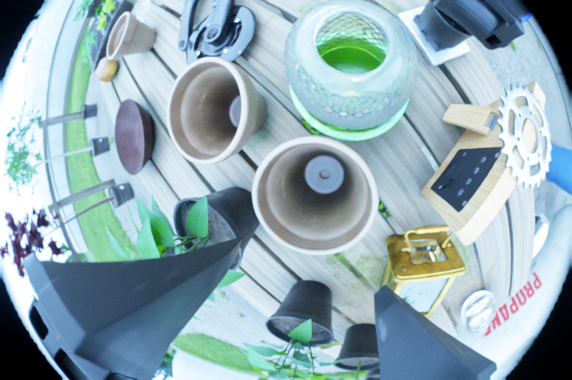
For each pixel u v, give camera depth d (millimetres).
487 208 65
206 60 144
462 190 101
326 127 171
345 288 290
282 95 730
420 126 184
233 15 205
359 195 170
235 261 230
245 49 224
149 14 252
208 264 50
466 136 146
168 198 374
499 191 59
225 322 2133
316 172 241
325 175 244
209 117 228
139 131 351
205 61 145
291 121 238
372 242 249
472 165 104
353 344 256
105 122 1811
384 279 242
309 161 238
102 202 1473
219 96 224
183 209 235
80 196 1454
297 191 231
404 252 187
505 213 149
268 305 376
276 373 157
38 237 458
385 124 150
